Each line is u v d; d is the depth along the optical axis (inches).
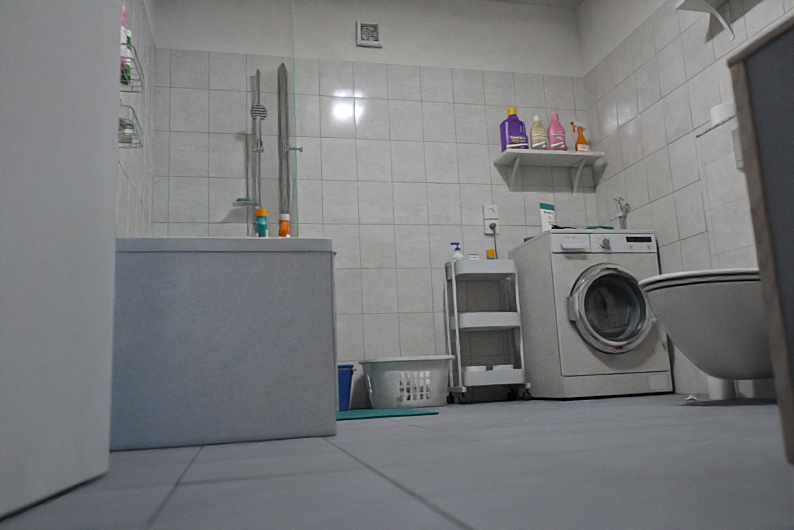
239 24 146.09
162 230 133.86
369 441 60.65
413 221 147.09
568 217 156.58
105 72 45.93
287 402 68.90
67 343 37.58
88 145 42.01
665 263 133.08
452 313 145.31
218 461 50.18
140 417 65.30
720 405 87.71
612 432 57.46
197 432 66.29
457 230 149.24
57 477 35.65
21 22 32.59
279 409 68.58
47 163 35.37
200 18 144.20
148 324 67.07
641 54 140.62
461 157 152.80
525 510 26.50
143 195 121.81
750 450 41.18
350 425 84.47
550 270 128.45
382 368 125.37
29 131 33.20
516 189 154.66
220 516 28.56
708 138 111.42
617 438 52.26
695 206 124.16
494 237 148.76
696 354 90.15
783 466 34.30
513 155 148.52
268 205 139.98
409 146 150.21
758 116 36.95
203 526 26.52
